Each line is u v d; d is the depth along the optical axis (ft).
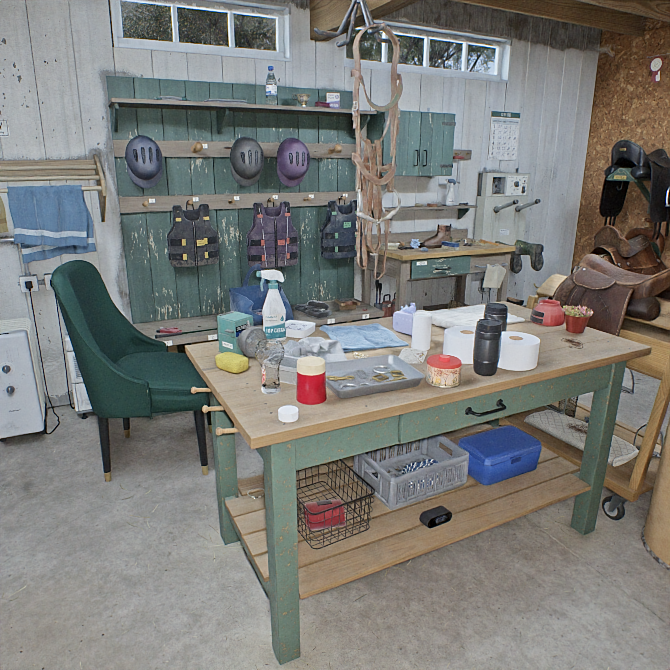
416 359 5.707
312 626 5.574
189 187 10.511
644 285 6.799
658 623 5.574
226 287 11.420
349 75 11.403
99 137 9.609
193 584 6.126
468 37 12.722
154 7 60.452
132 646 5.303
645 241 13.335
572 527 7.100
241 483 6.759
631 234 13.721
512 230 14.256
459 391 4.972
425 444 7.310
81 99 9.314
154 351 9.149
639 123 13.672
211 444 9.233
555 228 15.448
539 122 14.105
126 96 9.570
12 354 8.576
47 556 6.524
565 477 6.903
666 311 6.823
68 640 5.352
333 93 11.018
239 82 10.438
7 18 8.511
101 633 5.446
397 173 11.737
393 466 7.089
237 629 5.527
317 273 12.310
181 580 6.184
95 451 8.965
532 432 8.456
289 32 10.590
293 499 4.627
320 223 11.995
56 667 5.050
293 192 11.507
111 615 5.663
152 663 5.121
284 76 10.796
